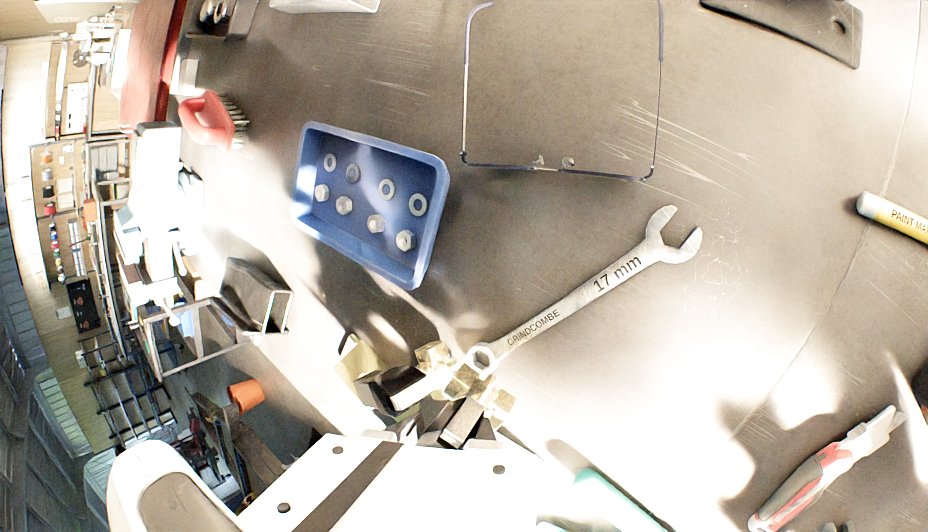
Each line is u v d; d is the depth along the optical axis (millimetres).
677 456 248
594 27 203
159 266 611
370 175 336
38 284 3166
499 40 240
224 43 445
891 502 134
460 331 330
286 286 469
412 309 354
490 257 295
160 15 614
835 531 161
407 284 315
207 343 3405
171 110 626
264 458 2145
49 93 2363
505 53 241
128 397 5734
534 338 292
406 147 280
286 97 382
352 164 341
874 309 145
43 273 3208
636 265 229
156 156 491
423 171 303
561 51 220
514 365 309
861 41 101
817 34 120
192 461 3937
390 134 315
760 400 205
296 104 375
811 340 177
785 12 127
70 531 3234
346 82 327
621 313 250
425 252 296
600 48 206
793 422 191
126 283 560
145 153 469
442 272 324
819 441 180
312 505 126
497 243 288
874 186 130
